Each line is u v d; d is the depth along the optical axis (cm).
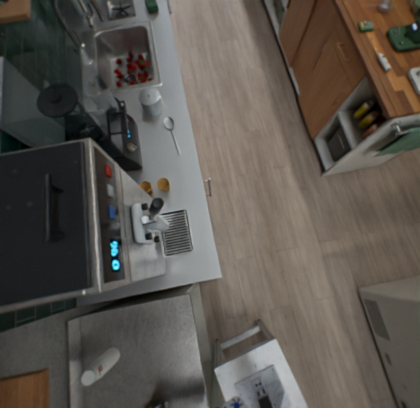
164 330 93.4
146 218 63.5
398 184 201.6
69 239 42.4
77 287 40.1
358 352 168.5
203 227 104.2
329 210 196.6
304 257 186.8
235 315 176.4
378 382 163.4
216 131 218.6
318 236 191.0
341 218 194.6
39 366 72.7
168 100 122.4
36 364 71.7
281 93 228.5
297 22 194.1
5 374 61.6
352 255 186.6
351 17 135.3
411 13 135.2
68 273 40.8
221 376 125.5
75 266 41.1
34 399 48.9
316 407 160.2
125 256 55.4
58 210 43.8
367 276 182.1
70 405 80.5
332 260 185.8
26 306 40.7
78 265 41.1
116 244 51.2
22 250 42.0
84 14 139.7
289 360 167.9
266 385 123.2
